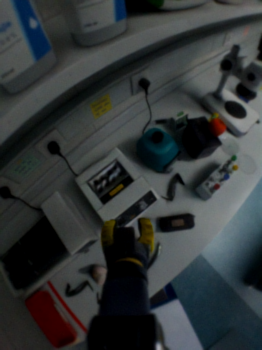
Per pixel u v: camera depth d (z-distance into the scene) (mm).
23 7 71
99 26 120
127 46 148
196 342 420
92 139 640
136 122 704
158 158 534
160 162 544
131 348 69
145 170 618
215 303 1063
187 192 568
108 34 132
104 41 141
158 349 67
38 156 462
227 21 561
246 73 425
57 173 639
